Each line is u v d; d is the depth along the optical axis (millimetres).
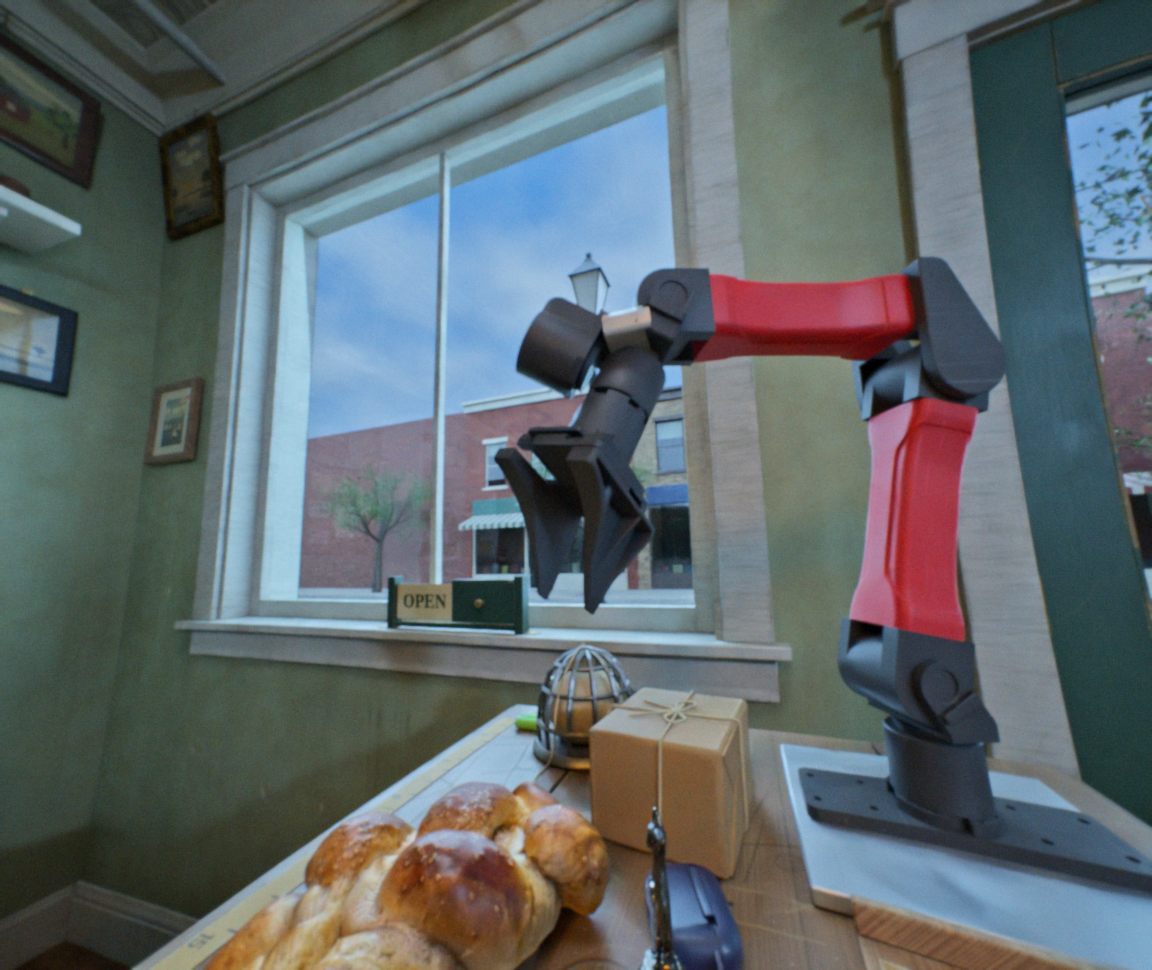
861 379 433
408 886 221
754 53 980
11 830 1350
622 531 320
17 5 1467
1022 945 236
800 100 932
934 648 332
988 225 799
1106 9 782
